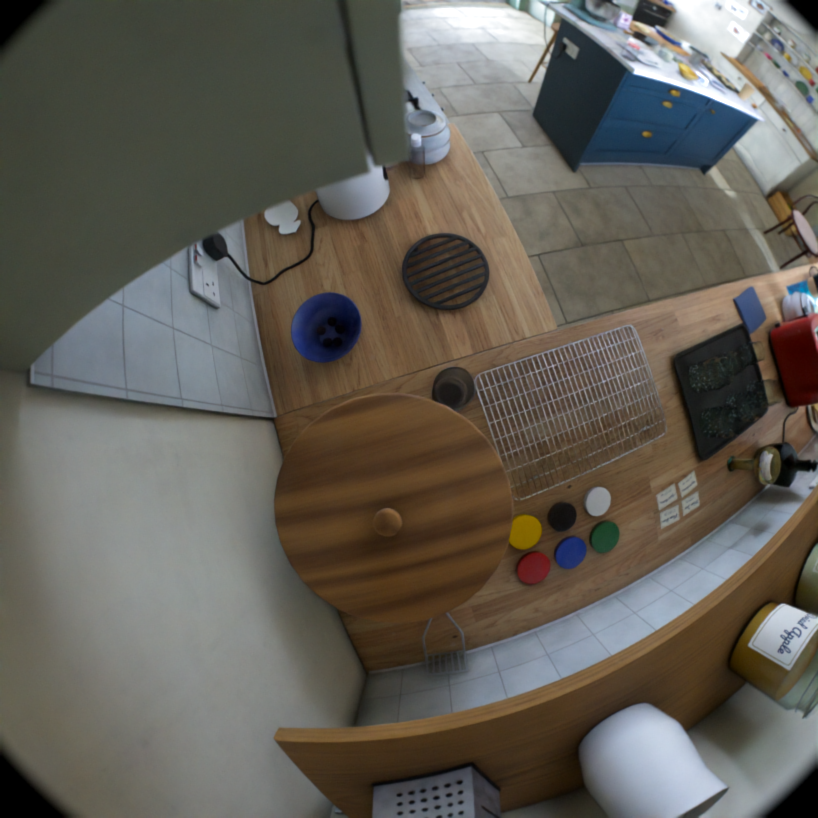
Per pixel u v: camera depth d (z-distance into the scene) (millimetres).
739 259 1615
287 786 199
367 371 671
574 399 655
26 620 77
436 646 611
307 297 690
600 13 731
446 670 541
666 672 198
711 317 663
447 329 675
